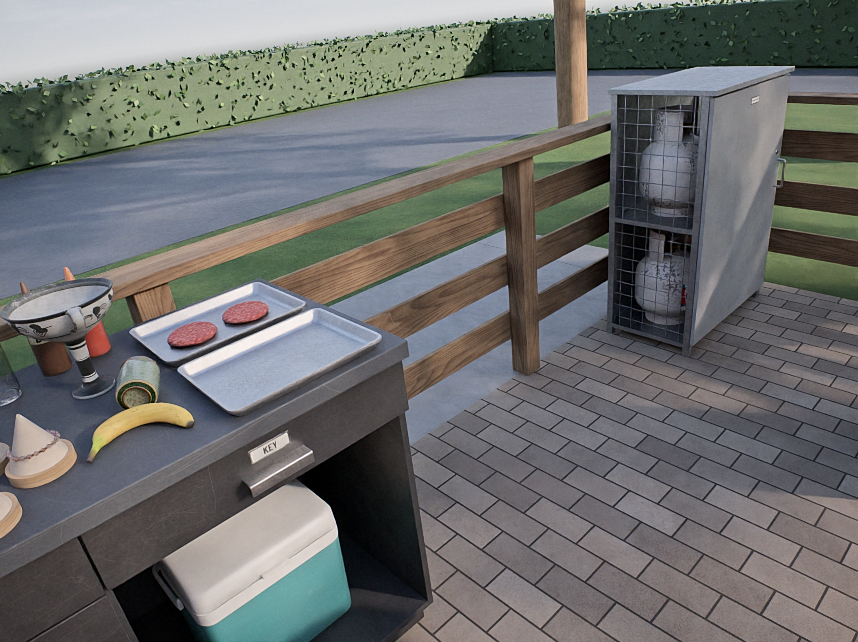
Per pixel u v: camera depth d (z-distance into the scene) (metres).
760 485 1.981
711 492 1.979
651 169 2.536
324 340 1.253
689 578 1.694
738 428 2.253
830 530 1.781
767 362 2.625
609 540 1.850
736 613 1.578
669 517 1.905
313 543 1.422
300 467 1.107
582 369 2.737
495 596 1.714
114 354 1.299
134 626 1.597
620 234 2.853
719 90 2.216
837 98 2.708
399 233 2.120
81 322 1.021
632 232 2.926
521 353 2.710
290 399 1.065
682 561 1.749
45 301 1.148
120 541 0.933
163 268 1.483
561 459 2.209
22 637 0.862
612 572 1.743
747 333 2.863
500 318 2.637
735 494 1.959
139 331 1.355
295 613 1.446
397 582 1.649
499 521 1.971
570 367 2.763
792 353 2.667
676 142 2.524
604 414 2.422
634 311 3.057
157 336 1.357
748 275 2.962
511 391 2.640
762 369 2.582
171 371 1.203
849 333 2.763
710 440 2.211
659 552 1.788
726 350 2.749
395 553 1.618
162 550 0.988
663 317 2.886
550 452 2.251
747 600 1.608
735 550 1.760
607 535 1.869
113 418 1.007
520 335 2.672
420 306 2.282
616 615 1.617
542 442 2.308
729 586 1.654
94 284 1.167
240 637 1.346
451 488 2.134
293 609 1.438
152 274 1.460
